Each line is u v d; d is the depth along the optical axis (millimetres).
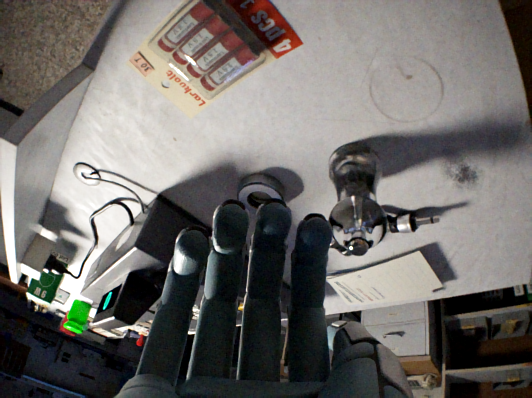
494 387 1126
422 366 1239
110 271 382
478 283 307
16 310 2402
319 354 104
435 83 125
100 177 316
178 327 104
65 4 575
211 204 327
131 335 1227
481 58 87
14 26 614
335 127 194
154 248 312
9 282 1088
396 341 1321
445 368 1220
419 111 152
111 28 139
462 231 241
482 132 137
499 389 1095
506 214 191
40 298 534
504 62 78
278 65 157
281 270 119
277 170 255
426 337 1197
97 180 308
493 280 288
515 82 84
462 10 65
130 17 131
